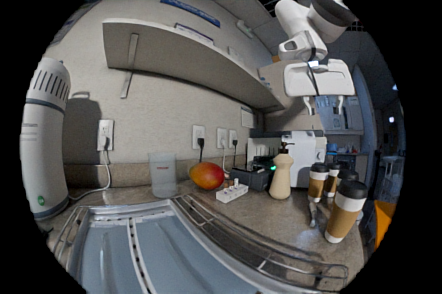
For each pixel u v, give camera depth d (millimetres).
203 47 268
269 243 118
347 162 1195
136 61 273
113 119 295
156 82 394
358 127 991
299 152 304
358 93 769
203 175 340
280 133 712
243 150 791
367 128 675
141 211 157
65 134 144
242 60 796
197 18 475
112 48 155
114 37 118
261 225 170
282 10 74
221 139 632
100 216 96
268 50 1487
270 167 441
